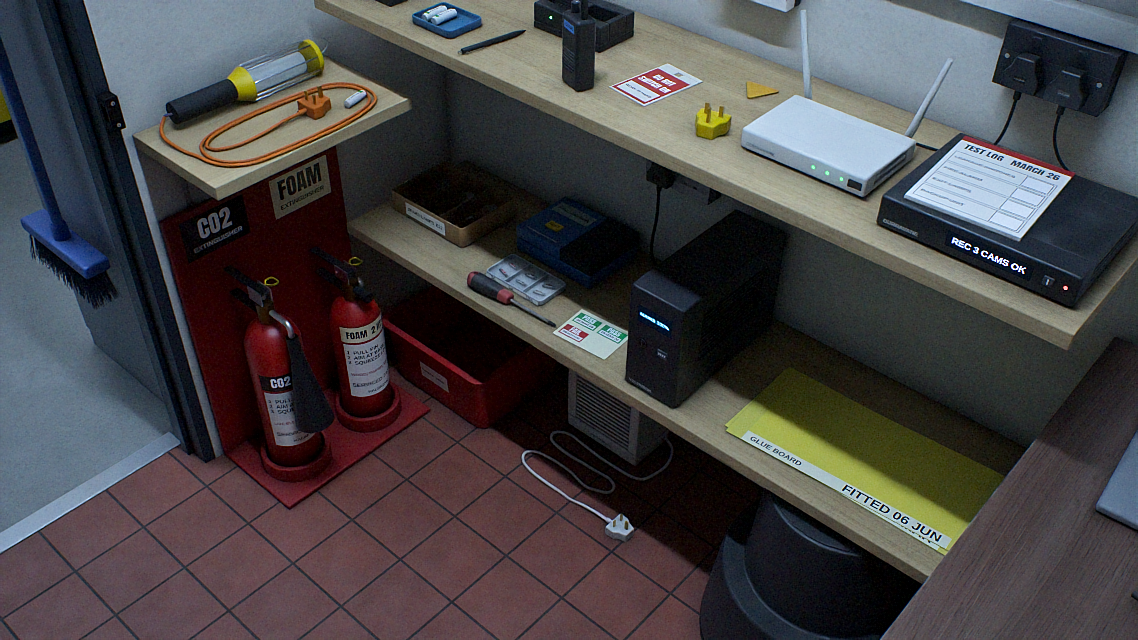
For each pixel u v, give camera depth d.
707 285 1.742
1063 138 1.482
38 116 2.113
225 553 2.141
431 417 2.443
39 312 2.716
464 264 2.144
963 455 1.757
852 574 1.683
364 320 2.223
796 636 1.776
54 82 1.967
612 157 2.118
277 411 2.161
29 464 2.318
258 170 1.760
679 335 1.723
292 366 2.067
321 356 2.426
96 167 1.879
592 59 1.631
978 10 1.477
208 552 2.142
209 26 1.859
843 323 1.915
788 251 1.922
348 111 1.908
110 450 2.353
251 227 2.105
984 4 1.442
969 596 1.195
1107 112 1.424
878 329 1.867
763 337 1.981
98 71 1.744
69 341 2.632
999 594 1.198
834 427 1.797
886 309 1.834
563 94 1.652
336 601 2.056
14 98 2.012
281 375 2.103
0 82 2.170
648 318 1.755
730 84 1.684
